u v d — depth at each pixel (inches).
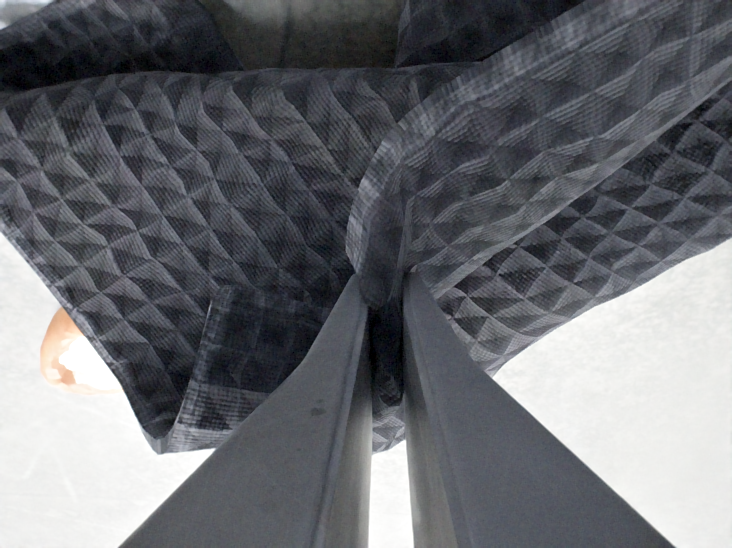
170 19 4.35
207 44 4.47
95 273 4.19
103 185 4.08
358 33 4.82
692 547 13.96
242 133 3.97
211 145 4.01
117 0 4.27
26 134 4.01
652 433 9.89
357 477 2.60
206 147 4.02
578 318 7.61
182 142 4.03
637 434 9.91
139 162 4.05
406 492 11.43
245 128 3.96
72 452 9.91
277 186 4.00
